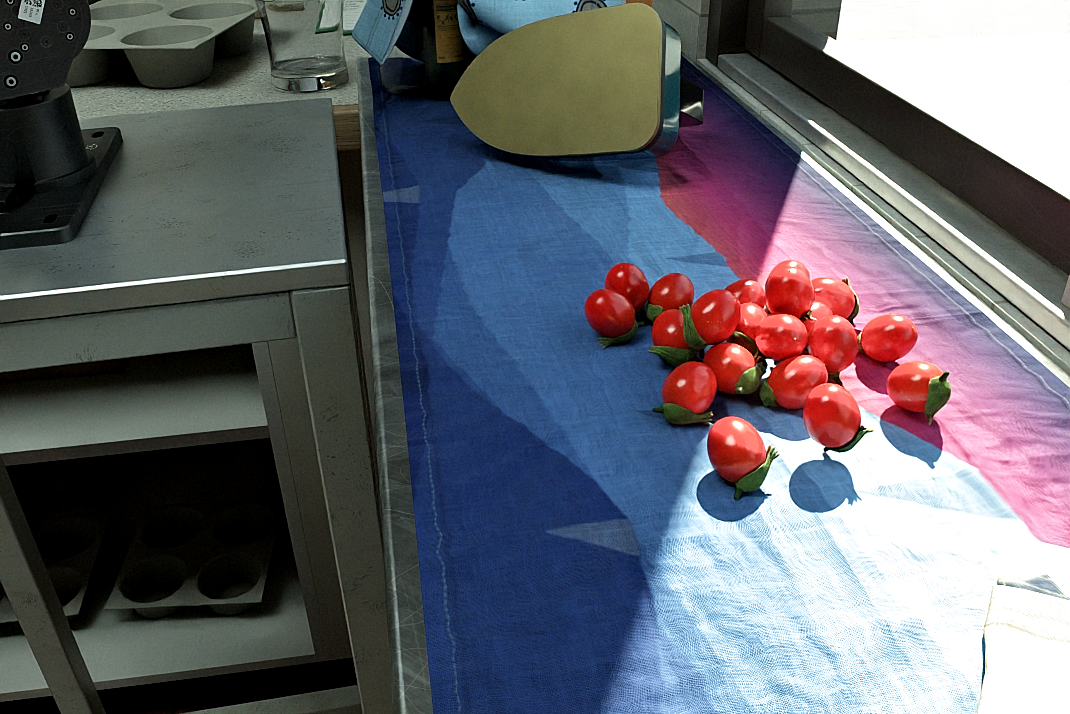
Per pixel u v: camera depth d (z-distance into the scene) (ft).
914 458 1.143
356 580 2.127
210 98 3.021
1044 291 1.421
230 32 3.379
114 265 1.708
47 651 3.253
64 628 3.292
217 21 3.274
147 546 4.690
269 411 3.572
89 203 1.939
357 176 3.145
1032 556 0.982
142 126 2.387
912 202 1.721
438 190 1.889
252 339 1.762
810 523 1.047
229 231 1.826
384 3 2.285
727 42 2.597
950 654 0.889
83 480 5.363
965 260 1.575
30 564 3.057
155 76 3.082
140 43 3.217
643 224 1.736
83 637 4.389
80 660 3.411
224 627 4.442
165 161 2.165
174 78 3.096
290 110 2.473
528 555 1.014
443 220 1.764
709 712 0.839
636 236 1.691
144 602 4.572
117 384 3.853
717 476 1.121
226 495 5.259
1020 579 0.958
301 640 4.373
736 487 1.089
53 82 1.846
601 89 1.845
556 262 1.605
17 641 4.366
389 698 2.362
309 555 3.985
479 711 0.846
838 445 1.106
